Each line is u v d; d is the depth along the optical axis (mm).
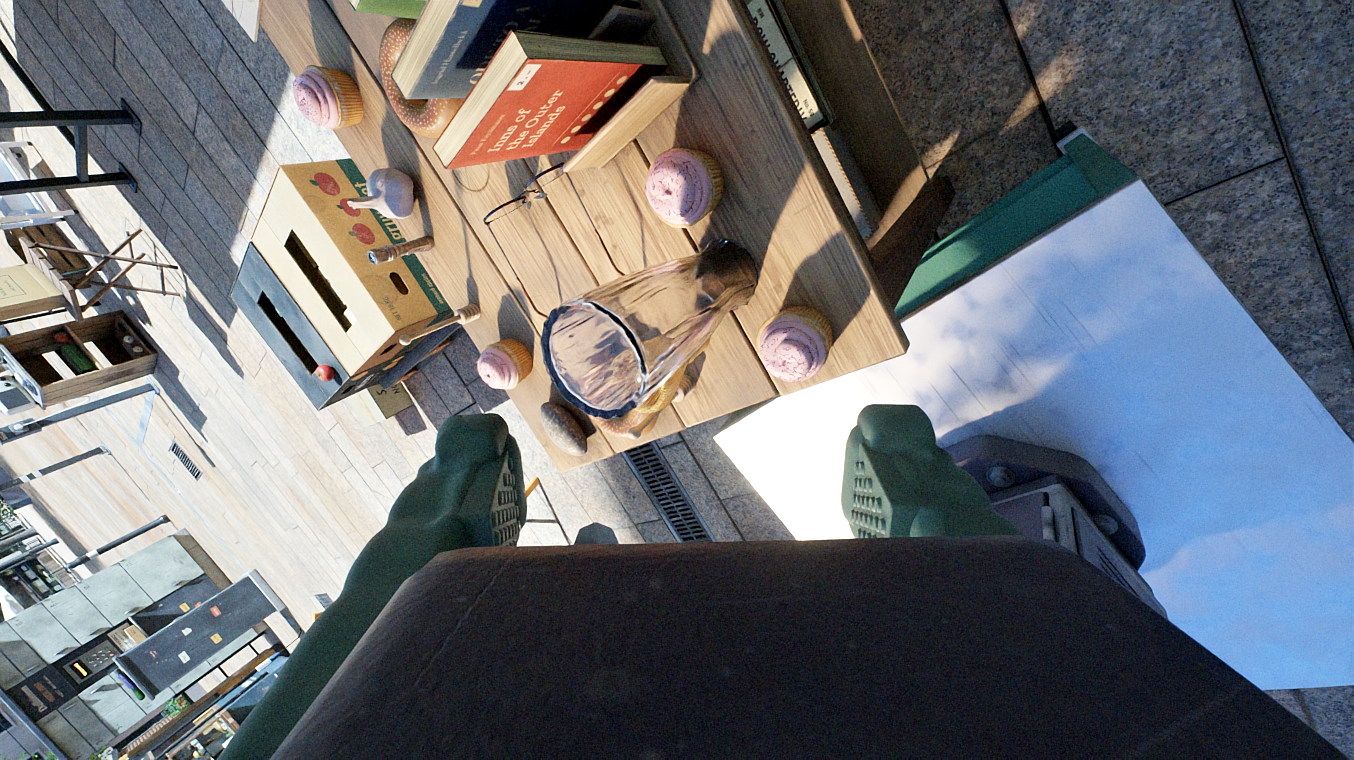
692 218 426
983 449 556
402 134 598
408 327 1519
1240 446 475
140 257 3140
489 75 307
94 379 3812
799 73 804
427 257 676
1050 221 768
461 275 658
